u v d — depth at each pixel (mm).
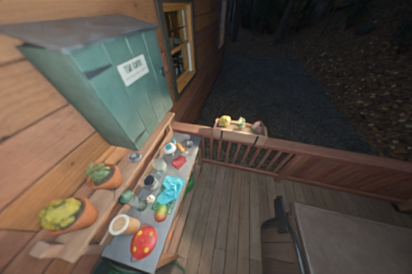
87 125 667
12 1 393
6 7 385
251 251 1481
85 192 719
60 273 665
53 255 560
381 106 3207
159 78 869
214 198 1870
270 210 1778
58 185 590
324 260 775
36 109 481
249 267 1400
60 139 568
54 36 395
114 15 687
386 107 3135
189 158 1333
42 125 505
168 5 1162
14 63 416
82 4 560
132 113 683
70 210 544
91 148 708
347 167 1526
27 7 422
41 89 485
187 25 1715
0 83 398
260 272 1367
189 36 1827
